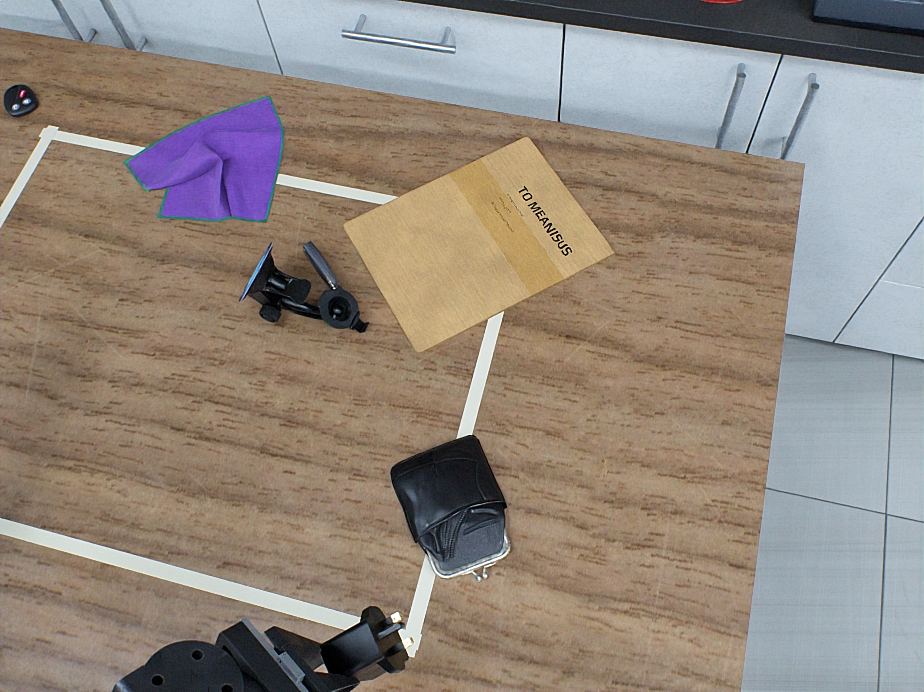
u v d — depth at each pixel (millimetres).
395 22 1256
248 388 1035
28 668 907
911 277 1488
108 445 1013
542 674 876
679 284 1065
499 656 886
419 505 943
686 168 1140
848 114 1199
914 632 1568
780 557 1639
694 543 926
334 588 926
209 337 1068
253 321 1075
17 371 1062
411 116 1205
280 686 602
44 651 913
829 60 1101
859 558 1630
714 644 880
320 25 1300
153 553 953
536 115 1359
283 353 1053
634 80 1242
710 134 1301
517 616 903
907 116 1177
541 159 1155
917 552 1629
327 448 996
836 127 1226
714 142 1314
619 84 1256
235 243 1128
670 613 896
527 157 1157
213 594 930
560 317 1054
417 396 1018
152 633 915
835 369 1800
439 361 1037
